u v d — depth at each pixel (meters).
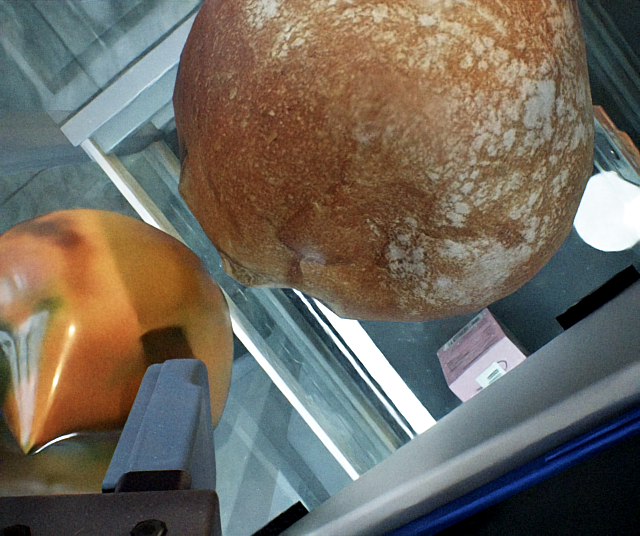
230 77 0.152
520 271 0.162
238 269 0.179
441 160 0.141
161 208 1.174
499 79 0.141
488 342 0.596
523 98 0.144
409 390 0.685
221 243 0.170
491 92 0.141
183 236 1.180
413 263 0.158
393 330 0.676
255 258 0.168
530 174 0.148
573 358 0.191
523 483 0.176
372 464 1.071
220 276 1.188
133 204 0.446
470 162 0.142
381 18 0.139
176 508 0.103
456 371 0.600
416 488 0.193
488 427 0.190
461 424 0.202
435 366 0.680
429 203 0.147
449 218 0.148
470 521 0.182
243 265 0.172
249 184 0.154
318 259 0.162
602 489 0.171
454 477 0.189
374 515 0.199
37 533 0.099
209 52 0.157
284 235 0.159
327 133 0.142
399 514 0.197
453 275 0.157
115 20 1.128
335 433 0.483
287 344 0.981
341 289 0.167
